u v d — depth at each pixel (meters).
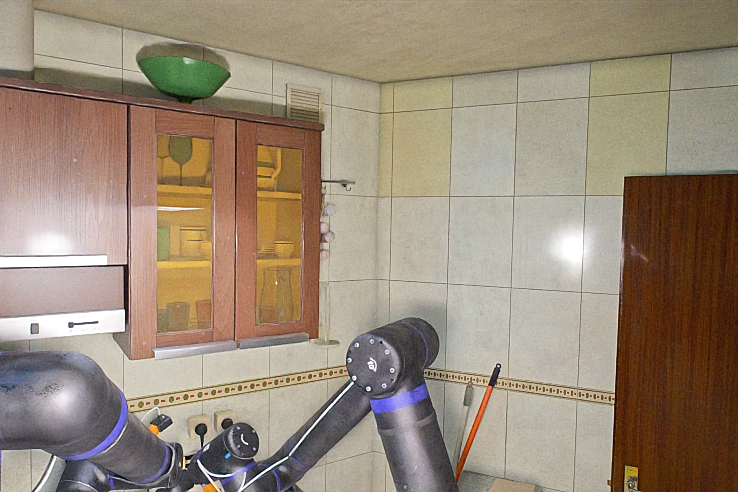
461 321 2.036
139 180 1.332
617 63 1.778
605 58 1.779
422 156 2.077
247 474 1.309
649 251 1.630
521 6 1.379
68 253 1.251
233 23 1.534
